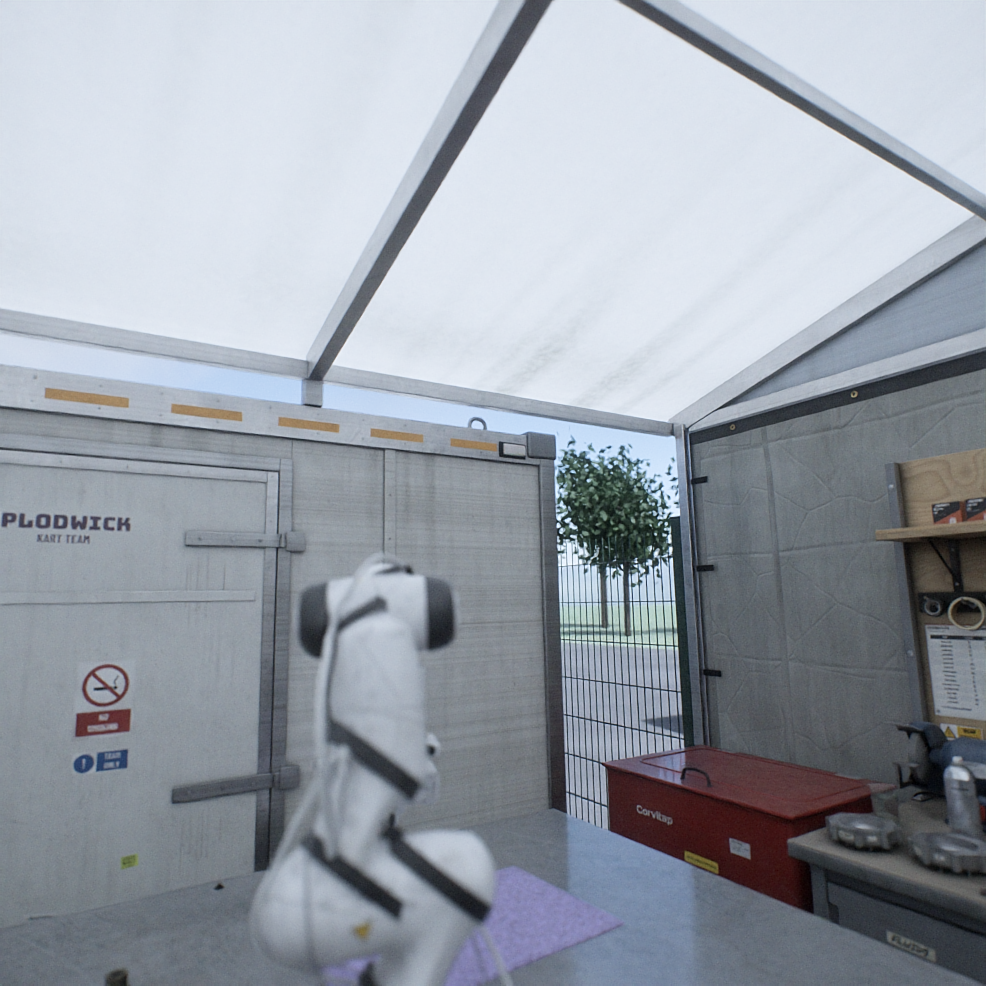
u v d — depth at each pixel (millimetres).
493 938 1370
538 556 2618
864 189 1875
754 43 1421
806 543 2520
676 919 1445
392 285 1982
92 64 1253
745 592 2736
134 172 1486
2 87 1269
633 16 1340
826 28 1413
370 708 753
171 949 1359
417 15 1281
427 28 1308
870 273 2293
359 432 2285
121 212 1584
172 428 1988
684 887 1604
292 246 1776
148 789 1819
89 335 1879
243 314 1998
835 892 1627
